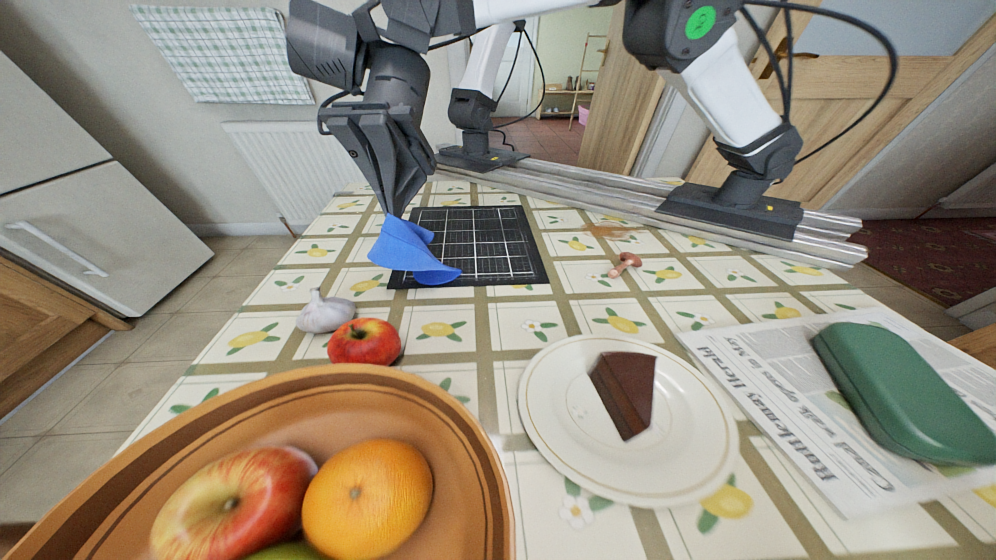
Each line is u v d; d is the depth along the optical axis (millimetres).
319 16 259
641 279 436
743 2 279
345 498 167
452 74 1254
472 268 452
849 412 273
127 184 1232
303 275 440
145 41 1125
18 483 810
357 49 286
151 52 1152
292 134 1338
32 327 974
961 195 1871
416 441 242
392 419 254
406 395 248
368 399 257
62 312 1040
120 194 1206
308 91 1241
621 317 375
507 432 263
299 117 1362
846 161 1579
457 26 268
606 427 262
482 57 611
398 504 171
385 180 298
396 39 263
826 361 309
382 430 251
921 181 1853
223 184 1599
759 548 203
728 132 403
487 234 533
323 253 486
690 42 295
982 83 1418
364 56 293
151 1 1043
